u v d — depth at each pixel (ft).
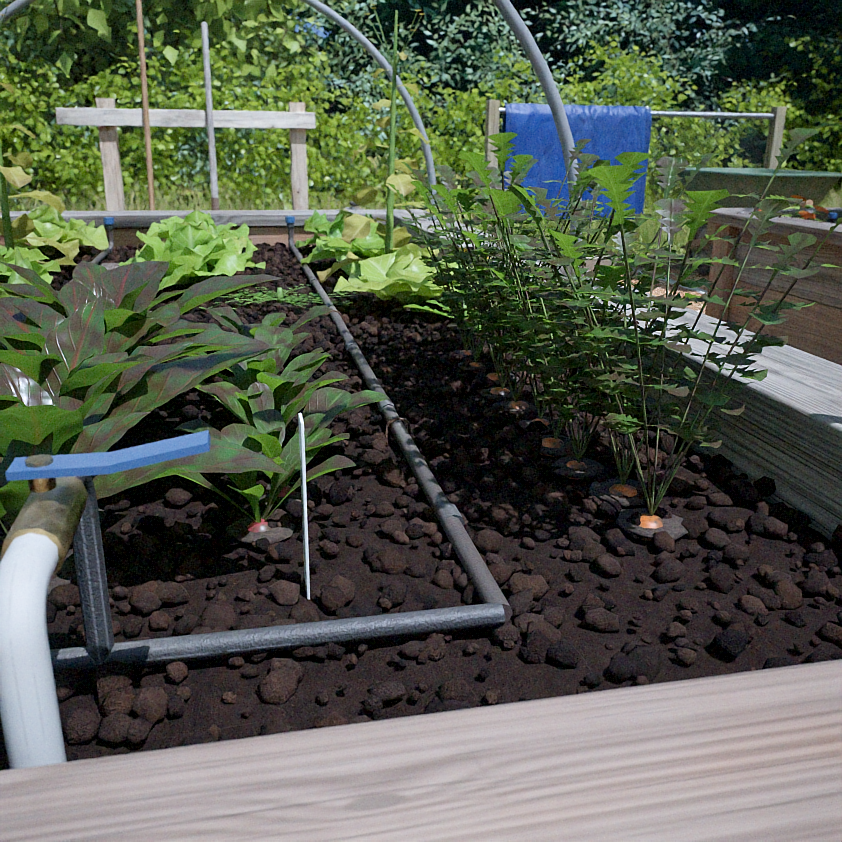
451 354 4.087
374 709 1.558
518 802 0.952
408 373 3.734
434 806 0.945
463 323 3.871
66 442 2.098
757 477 2.666
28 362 2.612
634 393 2.284
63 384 2.364
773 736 1.063
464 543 2.089
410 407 3.359
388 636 1.755
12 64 23.324
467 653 1.760
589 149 17.601
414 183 3.620
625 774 0.996
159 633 1.822
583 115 17.376
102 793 0.957
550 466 2.777
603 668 1.719
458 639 1.820
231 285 3.574
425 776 0.989
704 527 2.294
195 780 0.978
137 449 1.288
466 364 3.898
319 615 1.905
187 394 3.559
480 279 2.858
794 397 2.482
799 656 1.782
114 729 1.476
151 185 15.227
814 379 2.674
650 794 0.966
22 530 1.169
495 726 1.075
